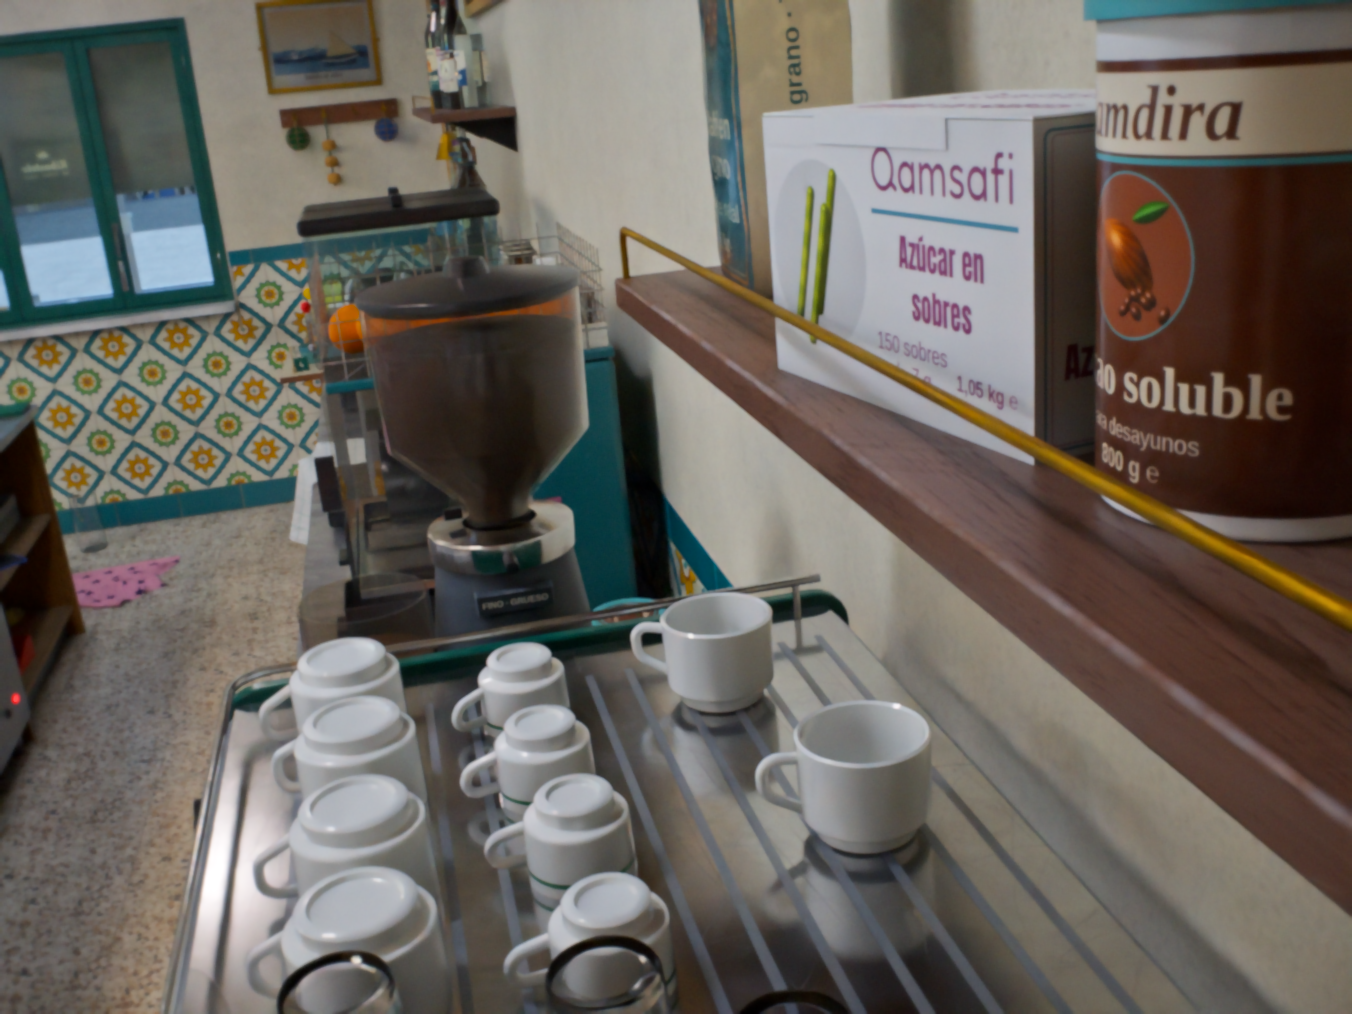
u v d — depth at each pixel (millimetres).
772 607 1082
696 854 765
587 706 954
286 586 5119
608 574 1974
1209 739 294
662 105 1625
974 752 964
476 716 952
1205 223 363
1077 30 677
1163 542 392
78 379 5798
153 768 3797
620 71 1846
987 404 491
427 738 927
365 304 1116
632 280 945
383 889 654
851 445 514
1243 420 374
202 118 5603
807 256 598
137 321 5690
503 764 819
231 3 5499
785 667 987
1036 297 453
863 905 705
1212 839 669
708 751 878
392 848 710
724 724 911
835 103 798
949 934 676
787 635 1041
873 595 1132
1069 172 445
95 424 5870
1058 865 724
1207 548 294
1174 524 305
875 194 534
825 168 567
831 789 732
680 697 955
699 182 1504
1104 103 388
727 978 659
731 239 855
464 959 689
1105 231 399
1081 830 813
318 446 3513
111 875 3277
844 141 546
